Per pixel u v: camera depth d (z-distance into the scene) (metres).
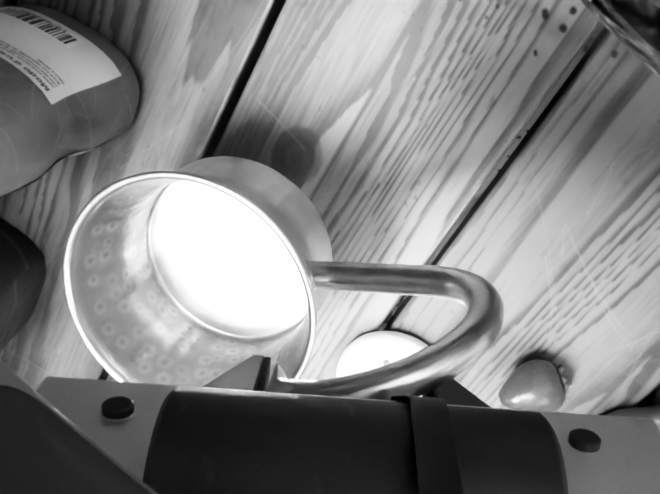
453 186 0.322
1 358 0.458
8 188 0.286
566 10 0.279
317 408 0.125
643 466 0.143
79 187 0.384
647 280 0.313
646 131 0.288
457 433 0.122
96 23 0.342
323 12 0.308
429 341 0.358
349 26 0.307
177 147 0.356
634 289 0.316
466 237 0.330
